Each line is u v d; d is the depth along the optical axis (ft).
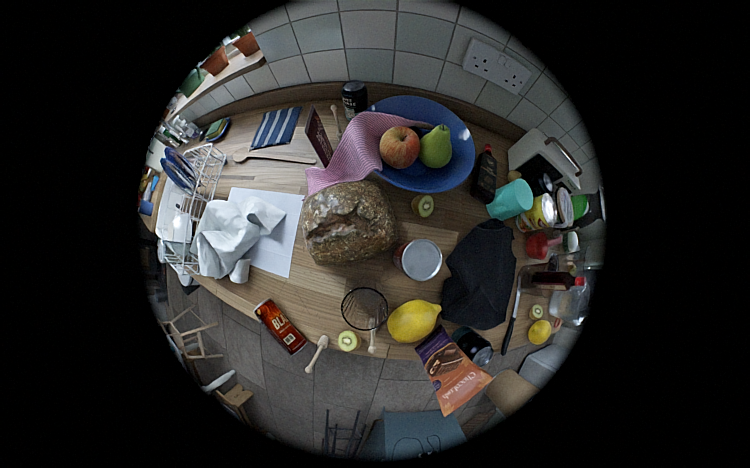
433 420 2.305
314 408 3.159
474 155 0.875
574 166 0.667
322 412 3.124
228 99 1.117
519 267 1.018
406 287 1.035
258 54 0.743
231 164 1.237
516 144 1.007
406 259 0.690
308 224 0.878
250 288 1.048
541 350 2.863
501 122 1.053
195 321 3.632
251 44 0.643
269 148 1.237
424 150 0.920
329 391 3.343
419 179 1.090
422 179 1.087
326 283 1.051
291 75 1.003
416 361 3.506
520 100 0.750
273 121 1.272
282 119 1.269
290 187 1.165
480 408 2.816
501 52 0.418
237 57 0.829
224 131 1.274
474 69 0.657
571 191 0.756
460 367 0.506
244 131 1.303
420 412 2.763
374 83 1.095
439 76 0.899
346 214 0.812
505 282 0.993
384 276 1.051
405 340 0.783
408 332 0.770
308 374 3.461
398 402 3.217
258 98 1.191
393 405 3.195
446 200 1.120
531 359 2.665
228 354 3.462
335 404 3.226
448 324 0.979
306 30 0.558
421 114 1.067
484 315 0.920
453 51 0.628
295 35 0.588
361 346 0.973
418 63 0.825
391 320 0.851
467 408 2.912
